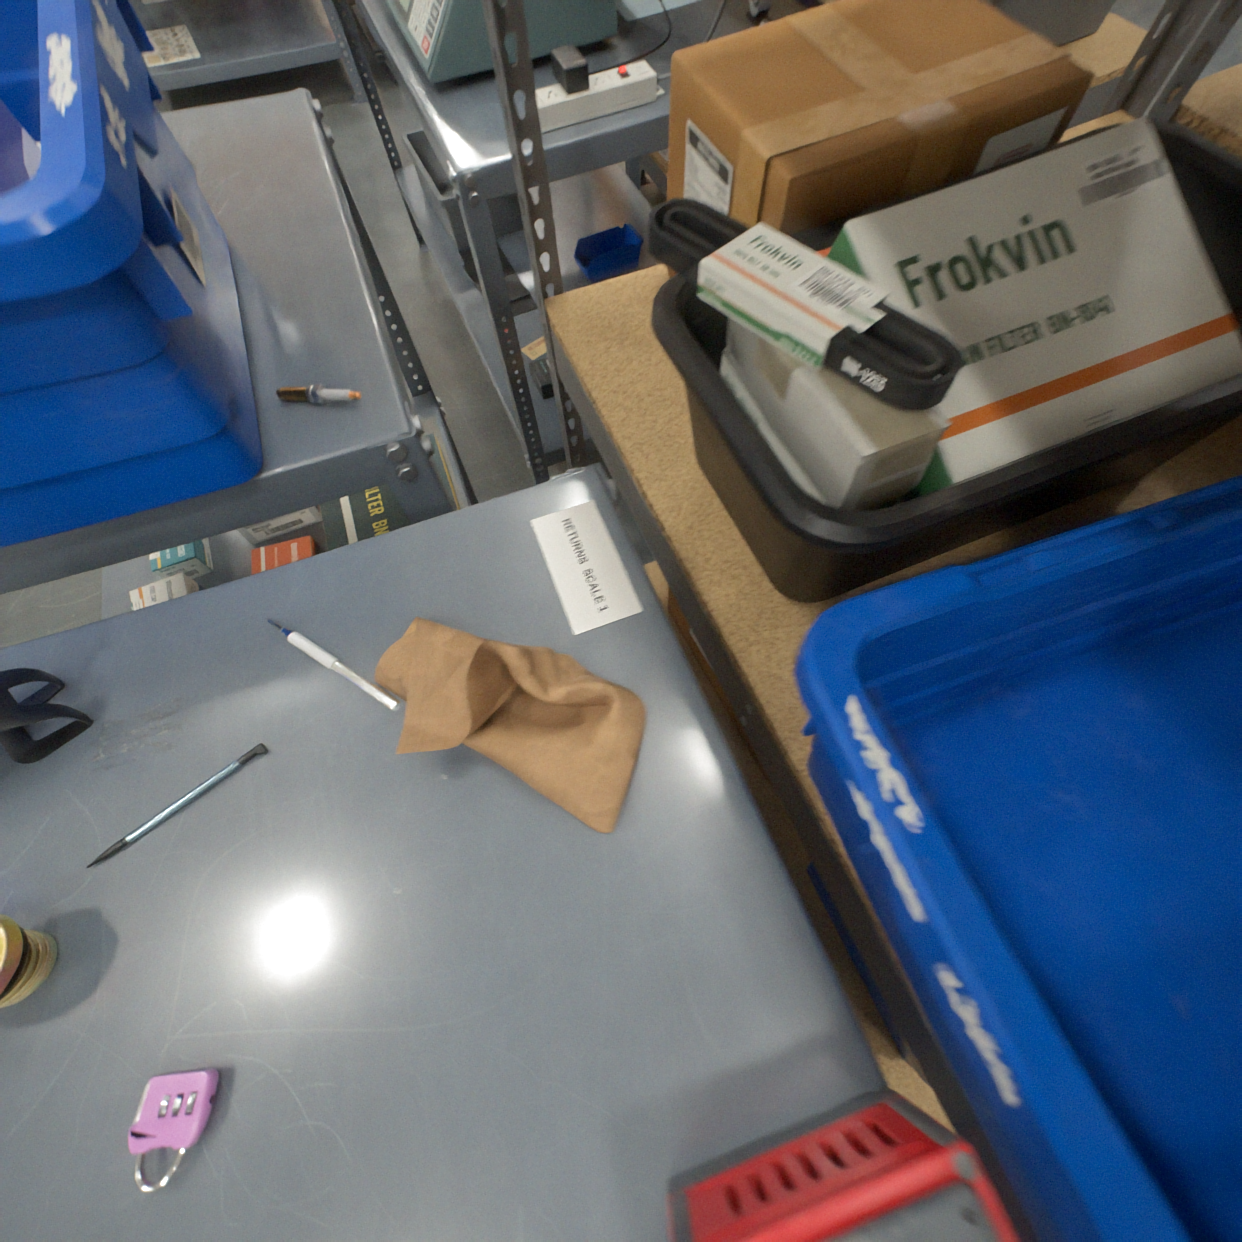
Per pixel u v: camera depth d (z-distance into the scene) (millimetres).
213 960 327
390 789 364
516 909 332
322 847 351
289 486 501
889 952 451
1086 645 499
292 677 401
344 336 553
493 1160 285
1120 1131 235
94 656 413
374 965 322
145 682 403
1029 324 444
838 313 406
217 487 466
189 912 338
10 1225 286
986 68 558
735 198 583
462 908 333
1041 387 439
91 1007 321
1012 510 524
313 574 437
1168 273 459
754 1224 217
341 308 571
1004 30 585
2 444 383
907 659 393
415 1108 294
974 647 414
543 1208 277
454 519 454
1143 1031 406
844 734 305
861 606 336
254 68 2689
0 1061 313
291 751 378
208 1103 292
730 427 436
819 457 434
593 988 313
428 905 334
